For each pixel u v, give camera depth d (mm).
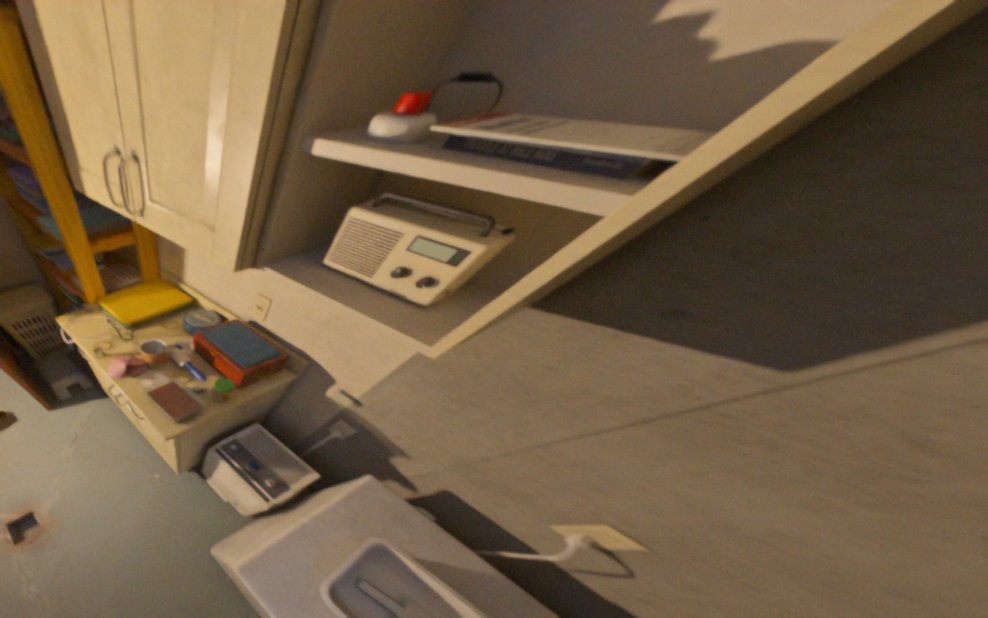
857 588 416
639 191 248
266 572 725
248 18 322
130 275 1548
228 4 333
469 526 903
